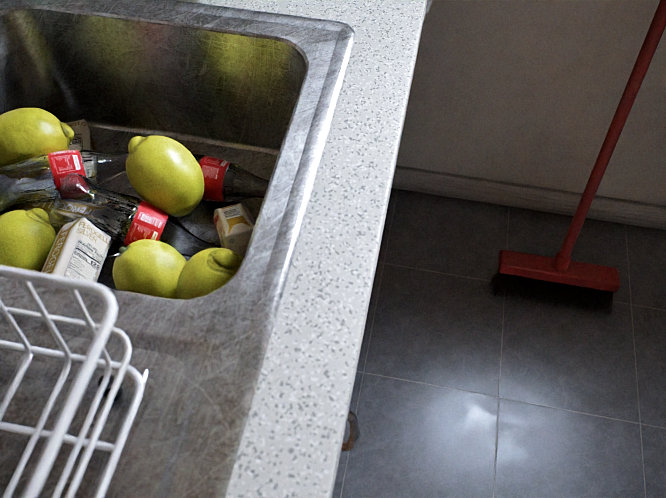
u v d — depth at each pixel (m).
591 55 1.342
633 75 1.154
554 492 1.315
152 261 0.633
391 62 0.683
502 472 1.337
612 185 1.625
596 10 1.261
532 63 1.385
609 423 1.399
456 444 1.370
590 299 1.518
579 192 1.667
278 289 0.518
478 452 1.361
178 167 0.679
